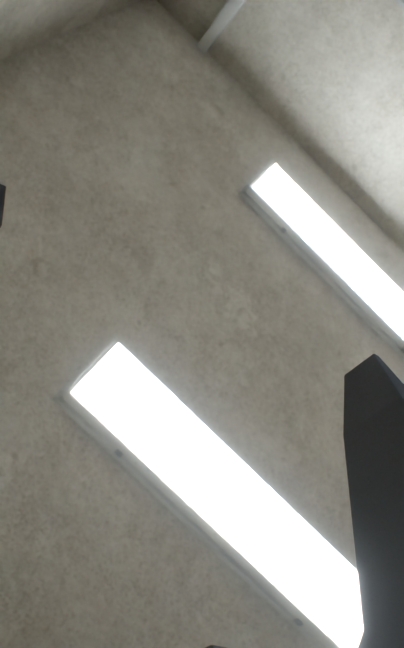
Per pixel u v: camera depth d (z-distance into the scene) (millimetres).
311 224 3248
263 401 2638
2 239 2340
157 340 2498
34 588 1858
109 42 3186
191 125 3224
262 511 2303
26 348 2192
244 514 2258
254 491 2324
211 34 3506
